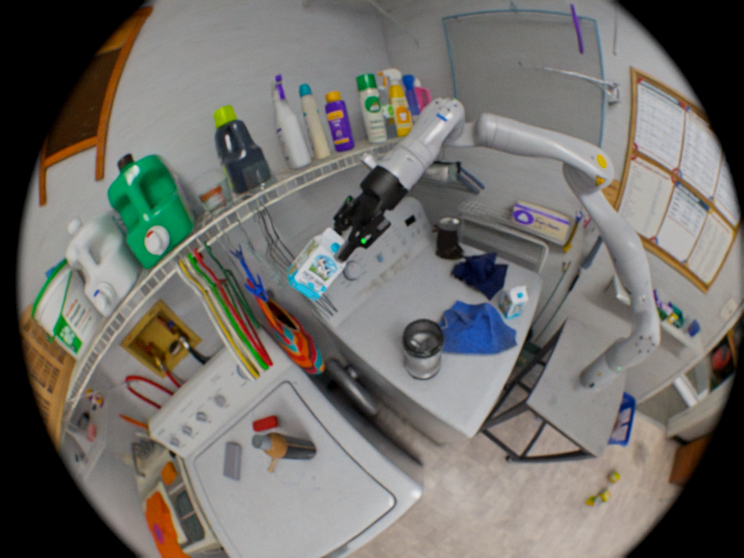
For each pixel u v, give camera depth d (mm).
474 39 360
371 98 469
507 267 714
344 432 448
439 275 783
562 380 436
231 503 254
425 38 457
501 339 532
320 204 800
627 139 223
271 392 561
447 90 615
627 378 560
